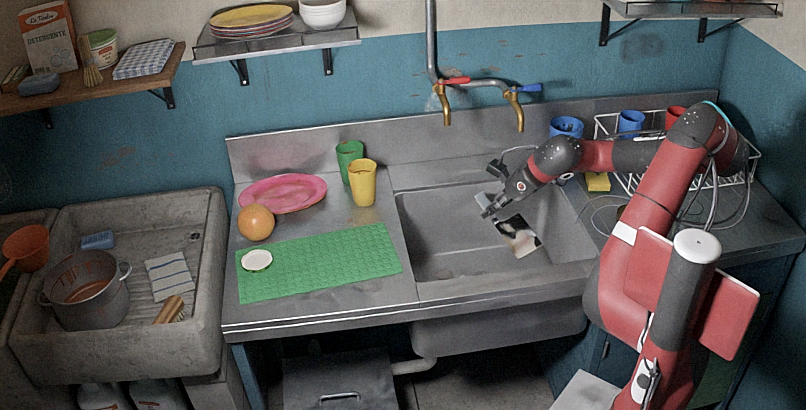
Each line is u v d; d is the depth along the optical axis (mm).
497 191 1912
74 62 1557
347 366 2043
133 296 1699
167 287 1707
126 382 2005
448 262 1988
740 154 1267
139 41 1638
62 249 1785
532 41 1812
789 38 1571
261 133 1842
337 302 1495
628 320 1186
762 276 1670
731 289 952
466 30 1767
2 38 1546
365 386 1973
